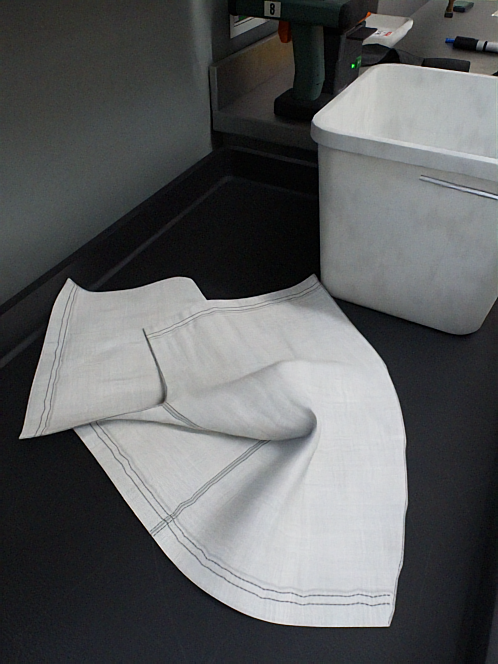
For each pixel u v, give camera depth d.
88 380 0.454
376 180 0.423
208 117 0.738
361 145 0.402
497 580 0.289
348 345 0.487
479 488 0.378
